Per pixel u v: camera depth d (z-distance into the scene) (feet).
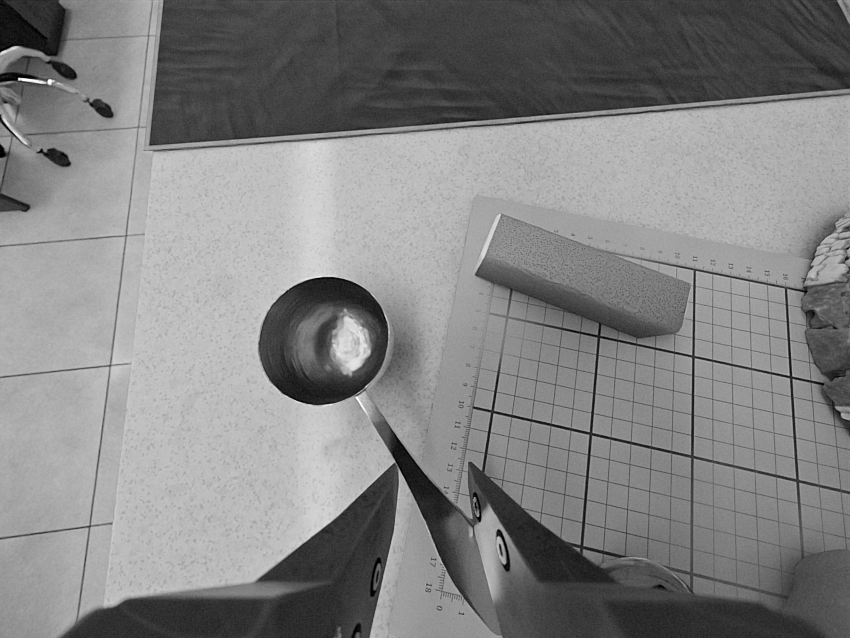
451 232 0.518
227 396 0.453
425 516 0.315
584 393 0.451
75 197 3.760
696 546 0.409
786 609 0.363
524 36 0.610
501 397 0.448
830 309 0.449
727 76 0.595
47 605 2.832
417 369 0.466
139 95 4.113
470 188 0.538
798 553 0.409
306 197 0.529
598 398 0.450
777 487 0.427
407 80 0.581
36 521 2.980
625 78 0.590
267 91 0.570
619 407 0.447
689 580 0.400
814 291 0.475
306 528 0.416
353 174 0.540
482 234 0.506
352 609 0.204
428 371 0.465
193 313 0.480
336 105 0.566
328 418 0.448
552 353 0.464
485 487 0.291
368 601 0.235
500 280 0.458
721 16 0.629
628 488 0.423
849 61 0.607
